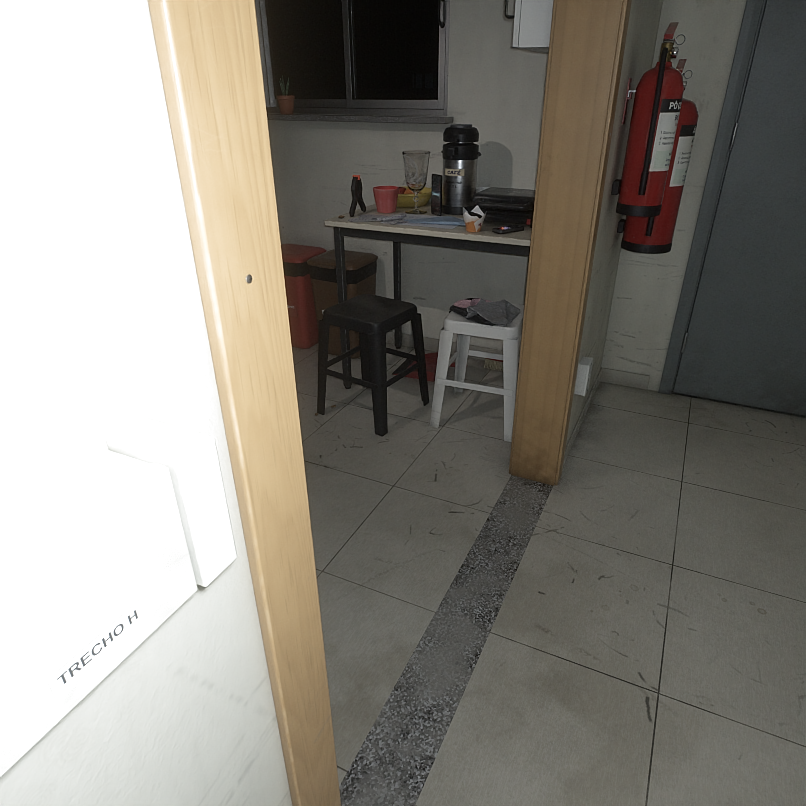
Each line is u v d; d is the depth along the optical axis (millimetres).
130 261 300
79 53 255
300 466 468
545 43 1527
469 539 1781
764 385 2446
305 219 3047
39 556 234
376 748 1217
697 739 1232
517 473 2061
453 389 2615
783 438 2290
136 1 274
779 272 2246
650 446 2241
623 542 1768
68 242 268
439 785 1152
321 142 2820
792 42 1944
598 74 1439
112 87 272
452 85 2454
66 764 329
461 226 2198
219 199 331
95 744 346
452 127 2277
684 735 1240
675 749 1214
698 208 2267
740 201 2200
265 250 376
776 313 2311
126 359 310
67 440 288
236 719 481
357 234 2307
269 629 479
